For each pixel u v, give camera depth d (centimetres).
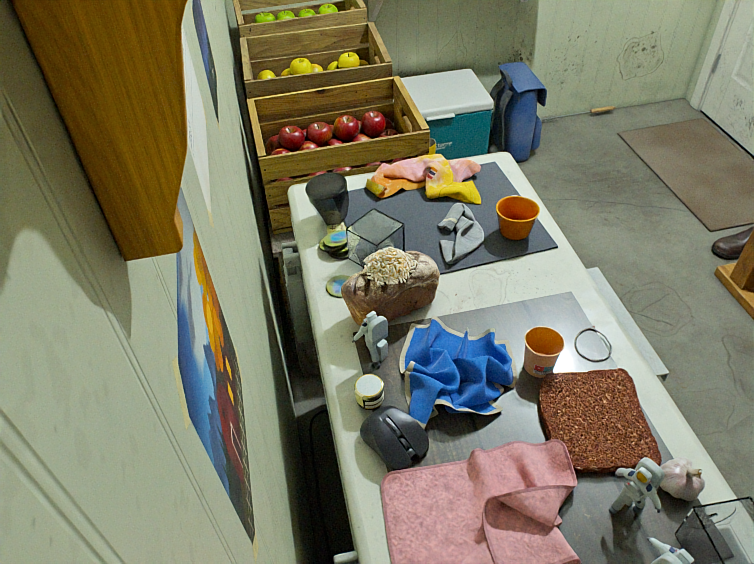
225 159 99.5
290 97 179.4
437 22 268.9
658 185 273.7
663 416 95.7
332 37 211.1
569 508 85.8
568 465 88.4
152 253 27.9
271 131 185.4
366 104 197.1
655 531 83.1
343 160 162.3
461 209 126.9
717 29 290.7
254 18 241.2
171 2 21.0
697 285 231.1
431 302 112.8
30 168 19.5
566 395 97.6
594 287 115.2
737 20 279.7
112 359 24.2
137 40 21.6
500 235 125.5
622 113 315.8
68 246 21.6
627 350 104.7
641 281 233.6
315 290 117.3
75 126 23.2
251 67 212.8
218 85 114.7
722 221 254.0
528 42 284.2
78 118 23.0
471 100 262.7
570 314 110.3
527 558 80.4
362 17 220.5
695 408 194.7
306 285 119.5
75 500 18.4
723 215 256.5
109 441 22.2
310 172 162.4
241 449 56.1
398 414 92.9
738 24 279.5
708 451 184.4
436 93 267.9
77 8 20.5
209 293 53.6
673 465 85.7
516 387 100.0
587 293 114.1
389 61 189.7
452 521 84.9
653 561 74.3
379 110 189.1
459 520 85.0
